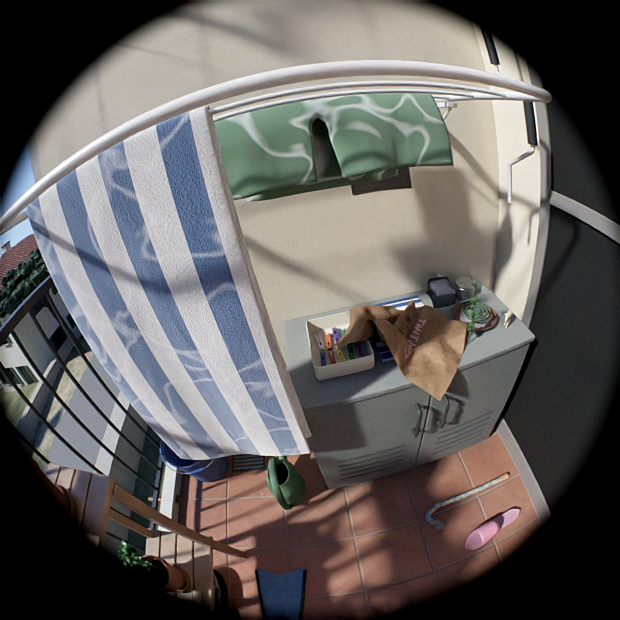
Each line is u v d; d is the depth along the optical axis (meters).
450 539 0.688
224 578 0.678
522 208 0.711
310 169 0.521
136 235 0.369
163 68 0.513
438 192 0.800
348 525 0.857
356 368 0.717
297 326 0.937
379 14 0.479
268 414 0.584
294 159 0.511
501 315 0.771
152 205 0.350
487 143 0.713
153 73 0.514
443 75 0.207
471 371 0.689
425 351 0.720
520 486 0.750
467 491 0.828
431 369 0.672
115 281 0.402
